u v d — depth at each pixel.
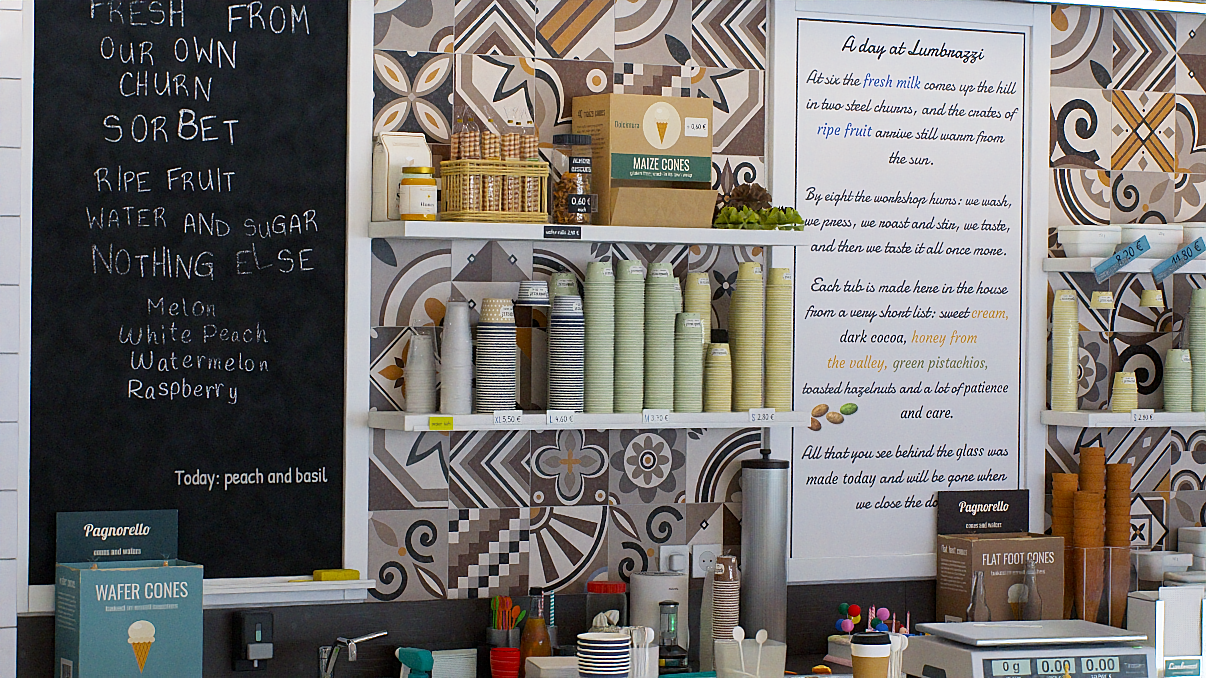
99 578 6.569
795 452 7.643
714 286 7.534
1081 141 8.072
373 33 7.080
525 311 7.282
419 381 7.036
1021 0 7.927
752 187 7.377
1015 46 7.952
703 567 7.521
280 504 6.974
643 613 7.257
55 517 6.717
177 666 6.661
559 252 7.323
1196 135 8.259
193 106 6.858
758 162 7.590
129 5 6.782
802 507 7.655
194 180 6.862
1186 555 8.069
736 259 7.563
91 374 6.752
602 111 7.182
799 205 7.638
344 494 7.039
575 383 7.102
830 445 7.693
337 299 7.035
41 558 6.703
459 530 7.206
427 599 7.168
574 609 7.336
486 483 7.238
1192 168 8.254
